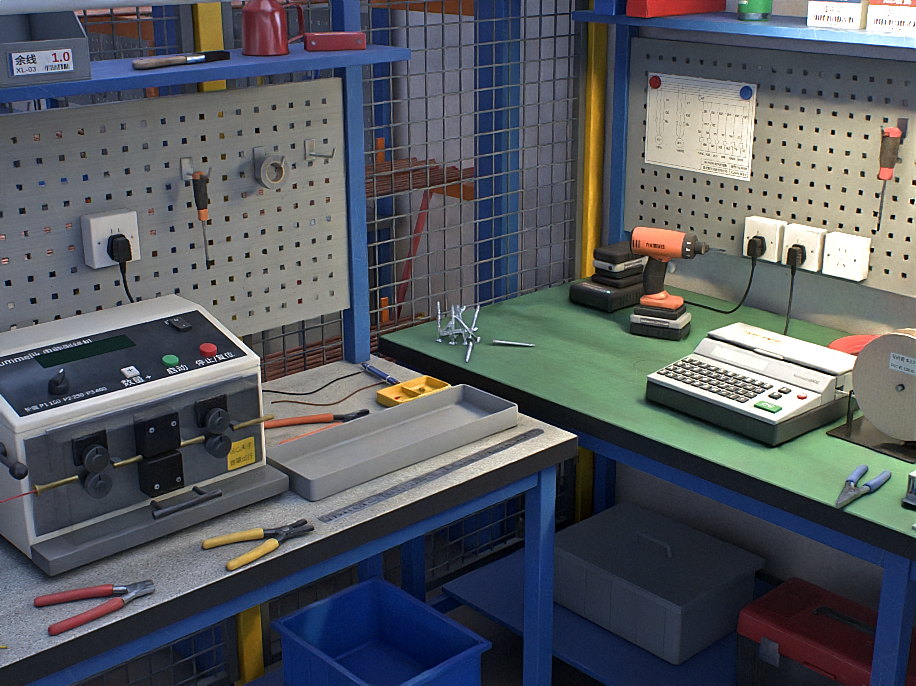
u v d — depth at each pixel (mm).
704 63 2767
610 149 3096
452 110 3492
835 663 2378
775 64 2635
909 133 2448
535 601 2310
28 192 2018
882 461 2062
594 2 2662
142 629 1681
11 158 1986
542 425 2262
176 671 2926
